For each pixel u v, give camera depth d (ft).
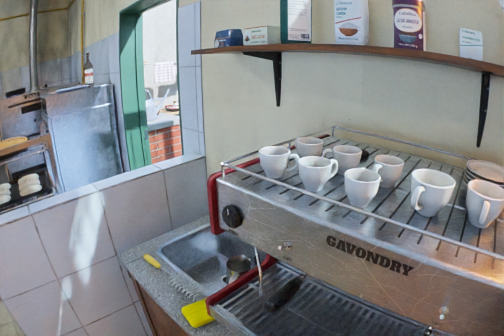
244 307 2.214
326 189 1.789
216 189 2.000
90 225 3.637
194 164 4.821
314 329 1.964
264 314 2.290
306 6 2.470
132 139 7.451
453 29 1.961
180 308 2.619
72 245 3.453
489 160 2.044
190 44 4.467
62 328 3.381
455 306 0.998
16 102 7.575
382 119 2.749
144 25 13.611
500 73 1.315
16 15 8.277
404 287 1.185
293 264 1.668
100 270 3.858
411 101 2.482
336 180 1.914
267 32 2.838
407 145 2.629
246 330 1.993
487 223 1.196
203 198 5.136
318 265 1.534
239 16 3.636
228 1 3.688
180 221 4.866
